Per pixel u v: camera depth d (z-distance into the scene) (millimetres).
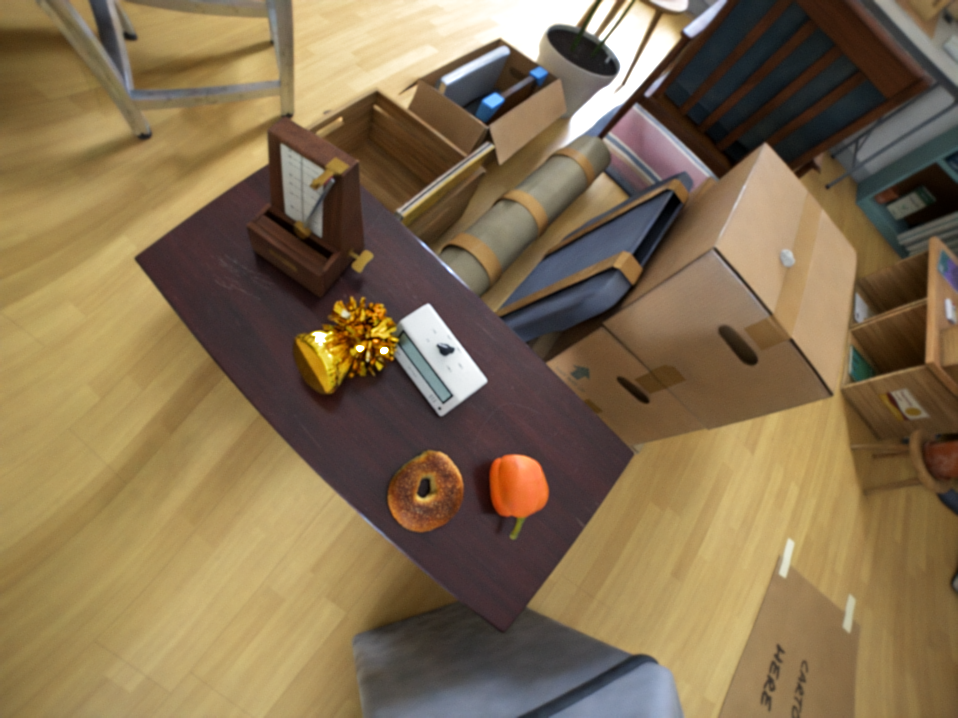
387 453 590
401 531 567
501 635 718
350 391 596
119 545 788
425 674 622
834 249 713
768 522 1410
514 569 600
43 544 746
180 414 914
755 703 1188
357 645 825
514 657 614
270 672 820
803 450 1577
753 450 1469
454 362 582
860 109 968
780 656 1272
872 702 1359
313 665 857
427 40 1520
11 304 838
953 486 1976
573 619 1090
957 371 1359
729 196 682
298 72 1283
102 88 1044
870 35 840
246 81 1208
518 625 745
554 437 677
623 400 972
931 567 1709
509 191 1261
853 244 2300
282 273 607
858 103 960
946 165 2110
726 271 574
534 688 501
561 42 1381
